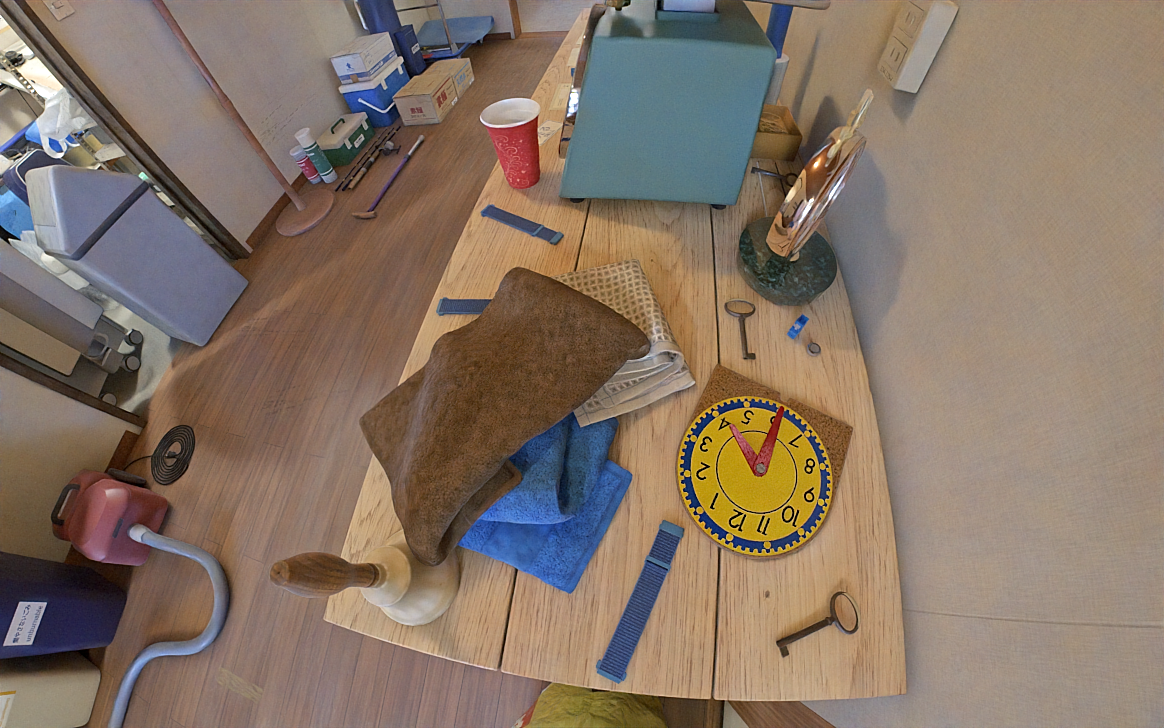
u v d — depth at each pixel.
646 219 0.496
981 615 0.191
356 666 0.803
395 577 0.241
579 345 0.349
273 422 1.165
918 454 0.291
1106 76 0.127
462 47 2.441
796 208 0.304
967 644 0.195
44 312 0.890
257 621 0.842
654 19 0.352
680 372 0.368
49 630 0.584
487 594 0.284
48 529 0.781
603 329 0.352
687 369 0.369
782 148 0.546
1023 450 0.188
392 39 2.074
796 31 0.600
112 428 1.032
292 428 1.153
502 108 0.482
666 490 0.324
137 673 0.709
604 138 0.420
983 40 0.210
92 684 0.660
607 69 0.350
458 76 2.219
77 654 0.703
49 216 0.753
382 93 2.011
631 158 0.441
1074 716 0.112
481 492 0.286
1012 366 0.204
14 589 0.522
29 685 0.498
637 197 0.491
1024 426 0.190
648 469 0.334
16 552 0.674
